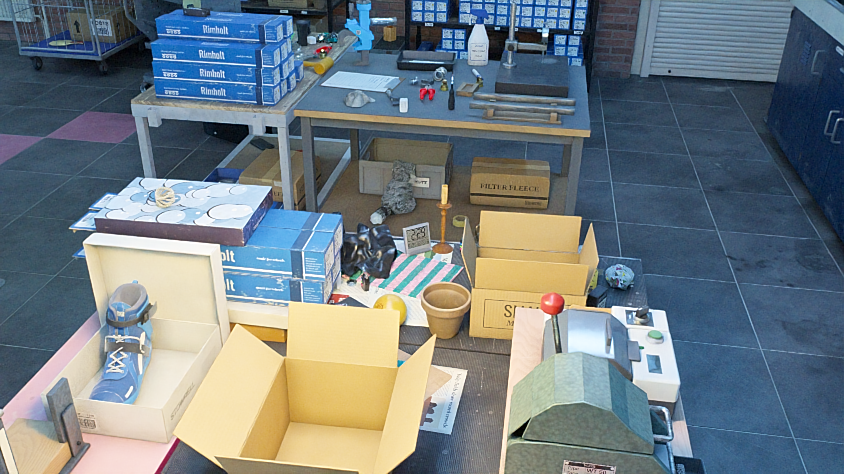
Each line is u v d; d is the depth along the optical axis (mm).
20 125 5039
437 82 3366
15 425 1413
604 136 5042
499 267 1649
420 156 3804
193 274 1652
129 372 1536
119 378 1515
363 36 3489
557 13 5353
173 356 1675
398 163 3459
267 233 1689
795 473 2463
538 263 1629
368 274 1984
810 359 2987
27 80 5872
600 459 1049
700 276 3516
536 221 1825
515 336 1495
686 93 5863
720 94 5855
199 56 3038
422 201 3561
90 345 1588
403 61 3633
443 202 2040
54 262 3529
